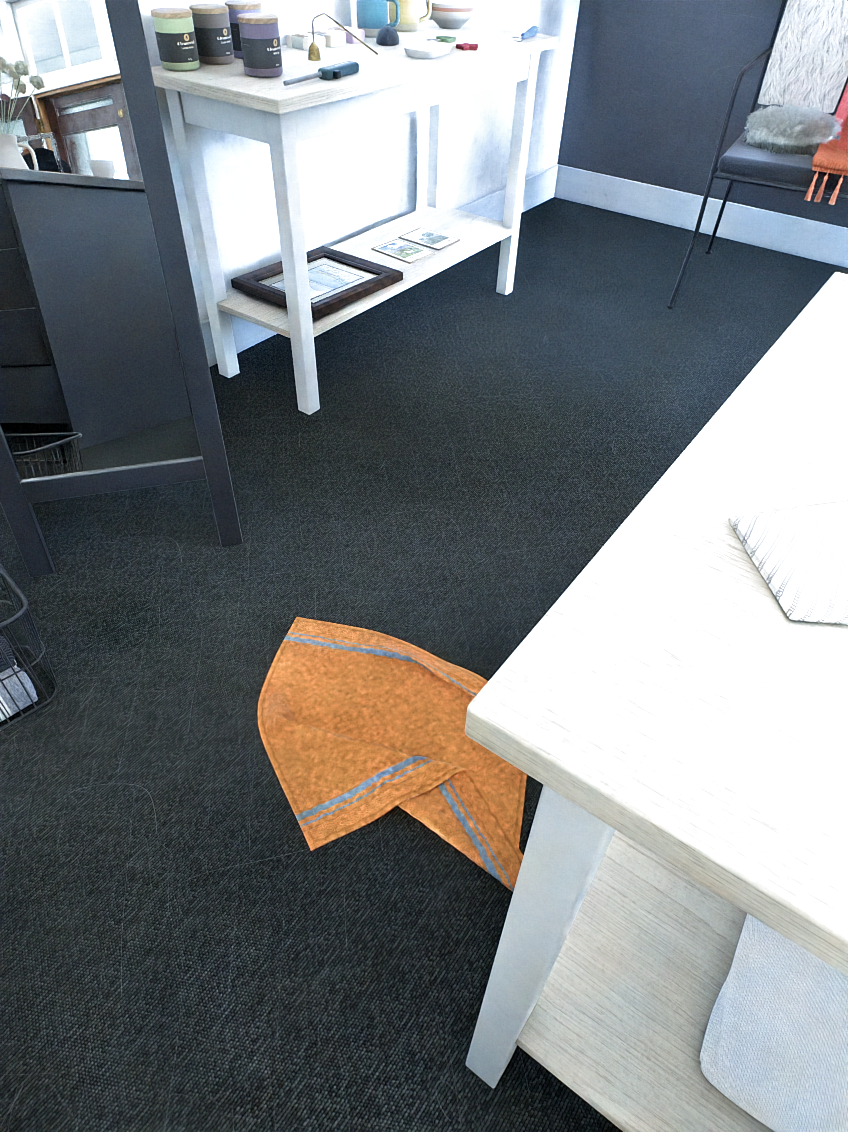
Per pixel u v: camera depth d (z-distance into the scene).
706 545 0.422
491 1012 0.687
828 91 2.273
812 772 0.315
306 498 1.641
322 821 1.078
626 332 2.292
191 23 1.486
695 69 2.686
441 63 1.671
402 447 1.797
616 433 1.868
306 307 1.708
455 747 1.176
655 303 2.457
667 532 0.430
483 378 2.057
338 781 1.124
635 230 2.971
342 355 2.134
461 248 2.188
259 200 1.970
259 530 1.557
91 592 1.411
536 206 3.159
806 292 2.557
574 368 2.113
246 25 1.435
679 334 2.291
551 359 2.149
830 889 0.279
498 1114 0.831
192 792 1.111
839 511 0.443
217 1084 0.844
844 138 2.068
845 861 0.287
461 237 2.255
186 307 1.243
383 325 2.283
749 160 2.104
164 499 1.625
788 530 0.425
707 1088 0.673
